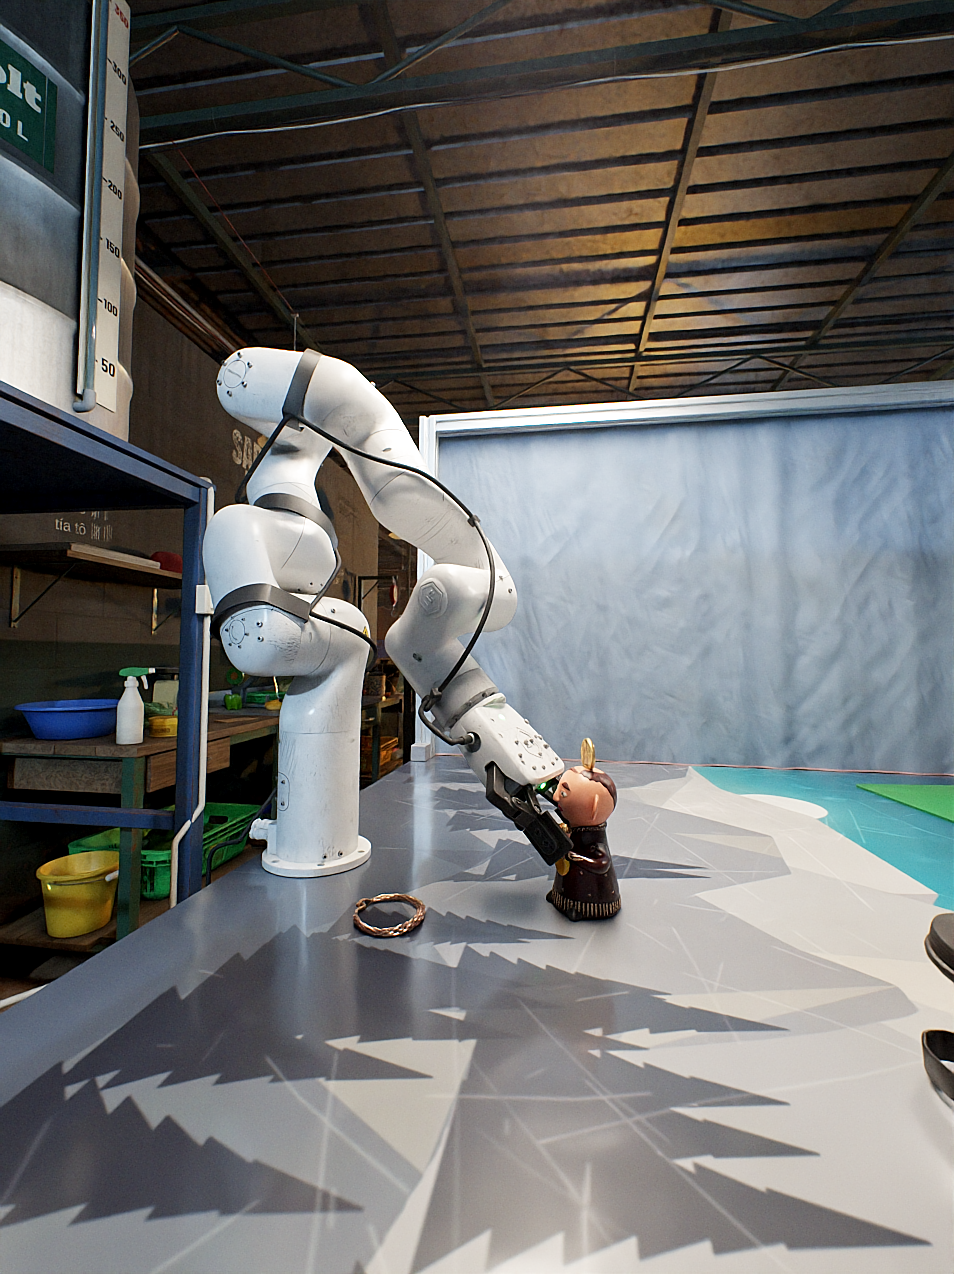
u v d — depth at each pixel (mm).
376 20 1797
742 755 1225
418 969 427
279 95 2101
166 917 508
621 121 2207
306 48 1938
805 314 3414
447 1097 304
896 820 831
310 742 620
